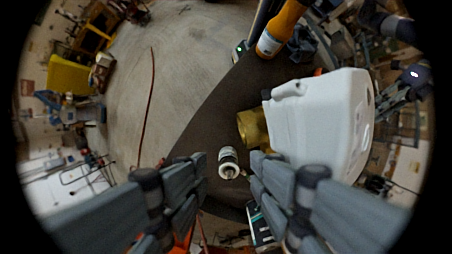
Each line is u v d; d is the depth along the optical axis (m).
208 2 0.884
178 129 1.058
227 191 0.196
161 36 0.950
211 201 0.184
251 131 0.115
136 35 0.927
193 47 0.976
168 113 1.044
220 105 0.180
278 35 0.091
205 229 1.259
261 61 0.172
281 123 0.060
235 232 1.269
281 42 0.102
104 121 1.019
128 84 1.011
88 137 1.133
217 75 1.007
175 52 0.980
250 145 0.124
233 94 0.178
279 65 0.172
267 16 0.333
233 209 0.190
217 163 0.189
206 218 1.203
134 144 1.087
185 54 0.984
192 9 0.901
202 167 0.071
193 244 1.342
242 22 0.933
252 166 0.072
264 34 0.109
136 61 0.981
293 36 0.129
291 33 0.082
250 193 0.197
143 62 0.985
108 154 1.135
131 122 1.059
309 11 0.813
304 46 0.123
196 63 0.996
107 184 1.172
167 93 1.025
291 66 0.171
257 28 0.456
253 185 0.067
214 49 0.979
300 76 0.172
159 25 0.924
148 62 0.987
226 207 0.187
